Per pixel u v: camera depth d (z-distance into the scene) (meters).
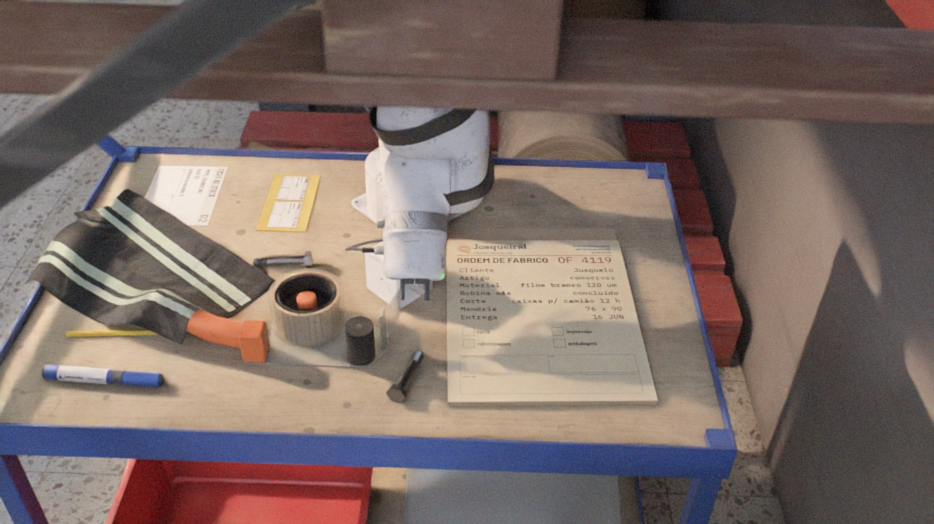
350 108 2.831
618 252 1.248
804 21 1.686
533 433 1.011
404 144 1.000
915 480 1.212
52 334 1.114
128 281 1.190
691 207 2.221
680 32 0.634
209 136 2.690
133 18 0.633
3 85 0.586
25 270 2.209
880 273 1.337
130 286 1.182
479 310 1.152
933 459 1.167
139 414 1.020
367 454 1.005
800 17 1.708
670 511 1.716
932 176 1.193
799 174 1.686
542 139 1.913
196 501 1.507
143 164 1.401
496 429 1.014
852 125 1.454
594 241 1.266
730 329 1.932
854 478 1.403
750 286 1.962
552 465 1.009
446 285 1.199
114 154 1.397
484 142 1.018
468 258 1.231
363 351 1.063
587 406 1.043
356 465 1.018
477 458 1.005
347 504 1.509
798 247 1.679
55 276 1.182
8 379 1.056
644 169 1.419
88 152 2.611
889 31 0.642
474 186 1.057
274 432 0.989
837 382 1.480
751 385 1.933
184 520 1.479
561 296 1.176
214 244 1.242
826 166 1.557
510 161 1.416
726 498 1.741
